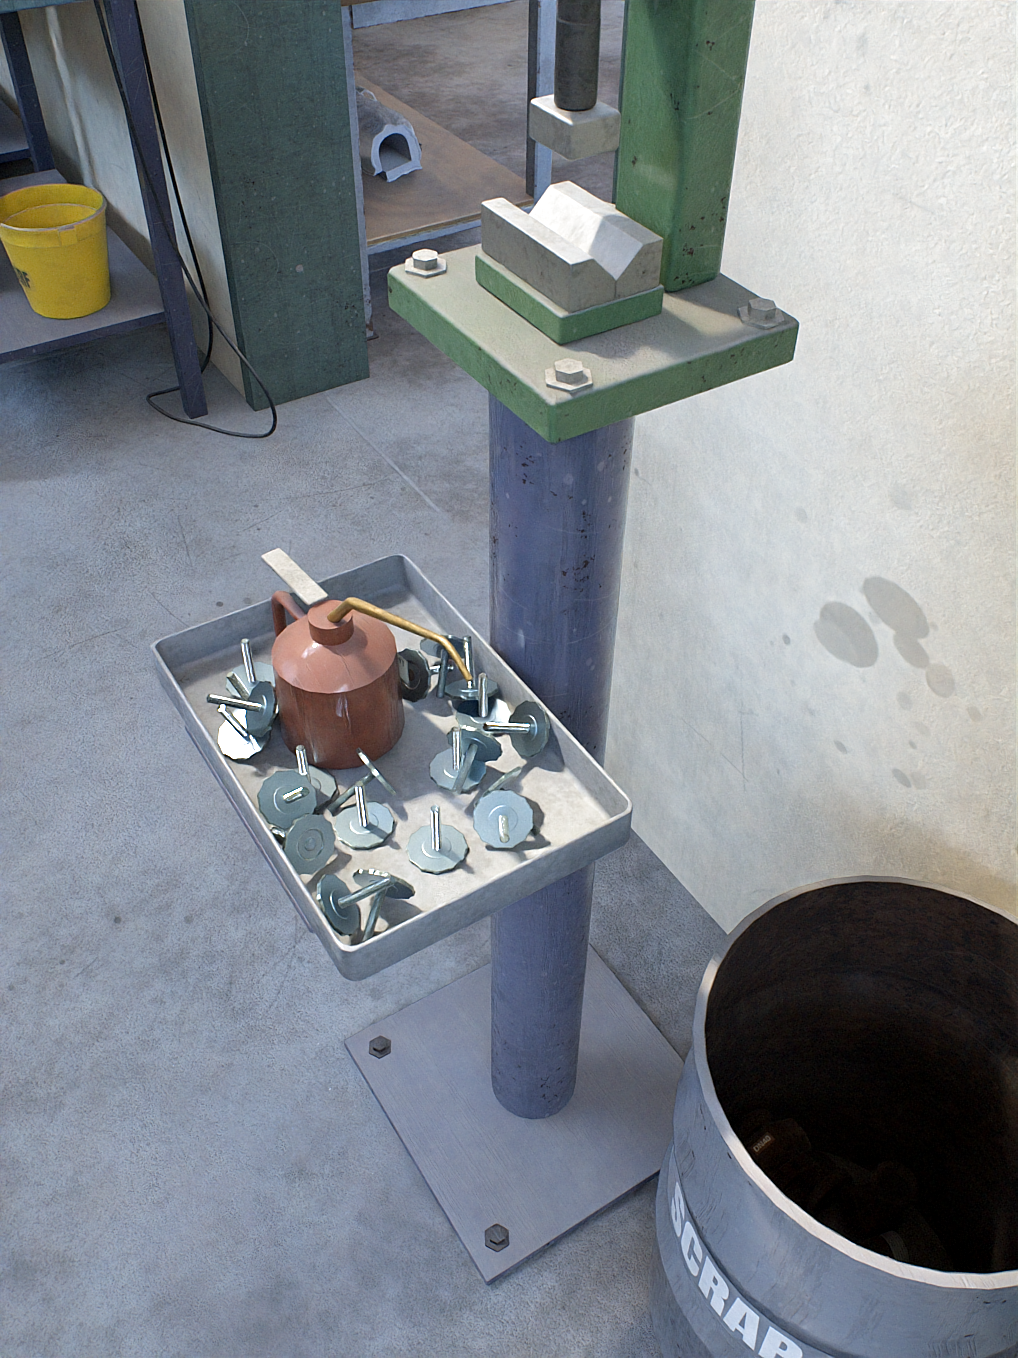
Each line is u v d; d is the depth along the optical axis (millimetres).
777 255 982
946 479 917
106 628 1855
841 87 867
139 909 1489
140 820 1588
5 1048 1354
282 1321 1156
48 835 1569
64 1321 1154
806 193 932
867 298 918
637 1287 1181
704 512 1196
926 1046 1093
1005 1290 759
